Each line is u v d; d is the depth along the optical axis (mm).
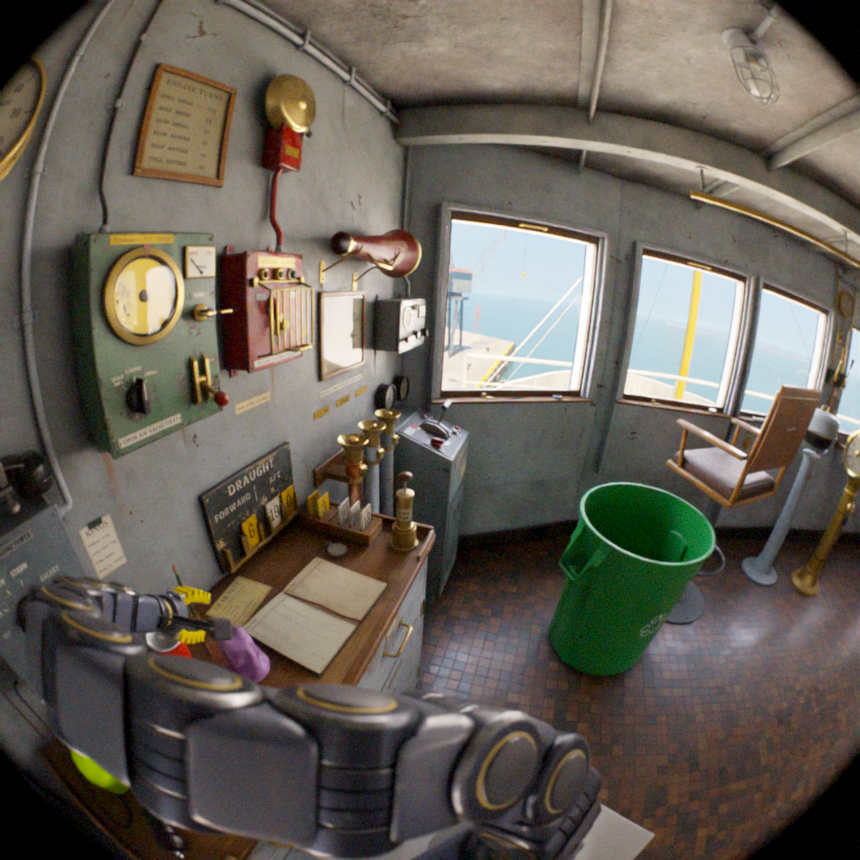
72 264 345
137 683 70
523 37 636
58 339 369
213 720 73
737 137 787
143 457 574
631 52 573
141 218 461
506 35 639
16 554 242
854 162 391
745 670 1210
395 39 693
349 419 1392
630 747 1008
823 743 463
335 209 1034
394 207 1418
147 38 251
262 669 564
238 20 405
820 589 1556
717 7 213
